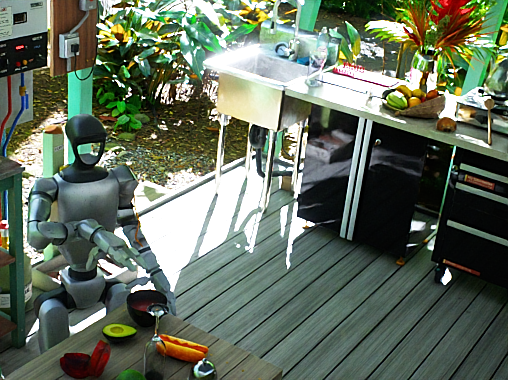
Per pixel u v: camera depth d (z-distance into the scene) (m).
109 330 2.310
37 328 3.674
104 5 9.175
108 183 2.551
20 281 3.398
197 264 4.321
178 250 4.435
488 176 3.993
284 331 3.843
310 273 4.352
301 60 4.902
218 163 5.009
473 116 4.122
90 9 3.835
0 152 3.718
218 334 3.770
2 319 3.491
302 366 3.614
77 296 2.658
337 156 4.481
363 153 4.348
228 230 4.701
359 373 3.609
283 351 3.701
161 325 2.419
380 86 4.594
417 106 4.128
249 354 2.335
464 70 6.197
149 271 2.728
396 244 4.443
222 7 6.785
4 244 3.655
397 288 4.301
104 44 7.005
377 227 4.477
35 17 3.430
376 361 3.702
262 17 6.672
